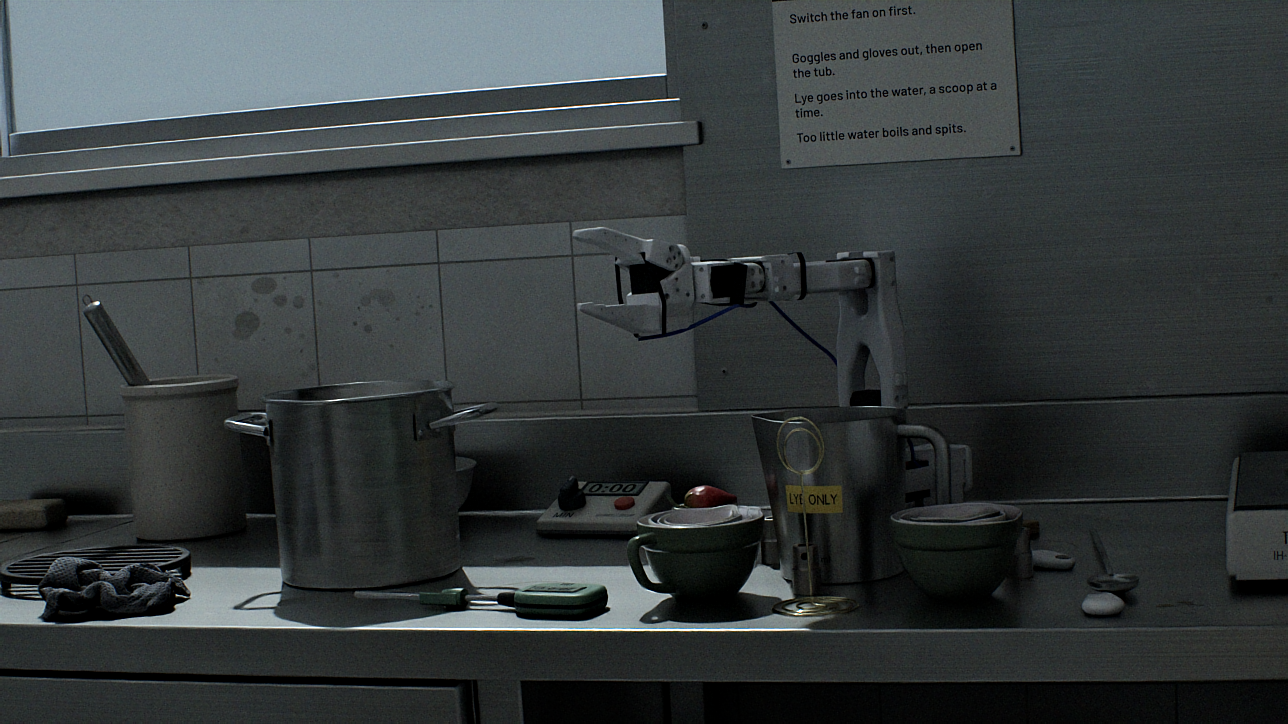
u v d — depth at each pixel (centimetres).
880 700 210.4
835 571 166.1
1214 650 141.3
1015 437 202.1
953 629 146.6
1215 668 141.4
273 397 184.9
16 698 170.0
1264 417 195.1
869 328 177.0
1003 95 199.7
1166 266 197.5
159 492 210.5
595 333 215.2
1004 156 200.9
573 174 214.4
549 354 216.8
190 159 230.1
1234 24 193.3
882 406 173.9
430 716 159.2
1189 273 196.9
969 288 203.2
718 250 210.0
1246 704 199.9
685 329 161.9
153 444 210.1
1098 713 204.2
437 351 220.4
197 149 229.7
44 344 234.3
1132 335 199.1
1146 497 199.0
